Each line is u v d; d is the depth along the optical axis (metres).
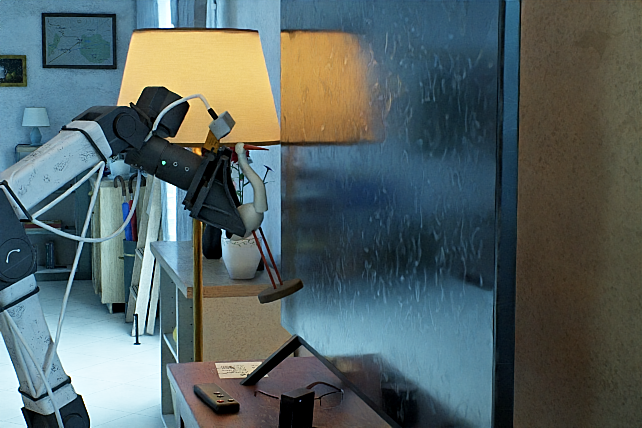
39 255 9.439
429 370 1.640
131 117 1.724
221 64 2.796
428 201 1.629
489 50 1.403
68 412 1.693
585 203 1.917
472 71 1.458
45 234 9.433
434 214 1.606
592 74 1.884
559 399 2.027
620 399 1.817
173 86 2.776
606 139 1.843
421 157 1.653
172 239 6.854
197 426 2.156
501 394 1.411
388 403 1.832
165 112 1.739
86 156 1.691
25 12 9.266
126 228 7.642
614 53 1.812
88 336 7.164
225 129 1.742
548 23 2.037
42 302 8.300
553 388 2.050
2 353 6.698
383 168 1.831
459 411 1.528
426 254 1.642
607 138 1.840
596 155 1.876
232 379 2.482
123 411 5.499
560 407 2.024
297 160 2.411
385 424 2.151
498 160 1.386
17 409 5.529
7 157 9.342
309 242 2.323
